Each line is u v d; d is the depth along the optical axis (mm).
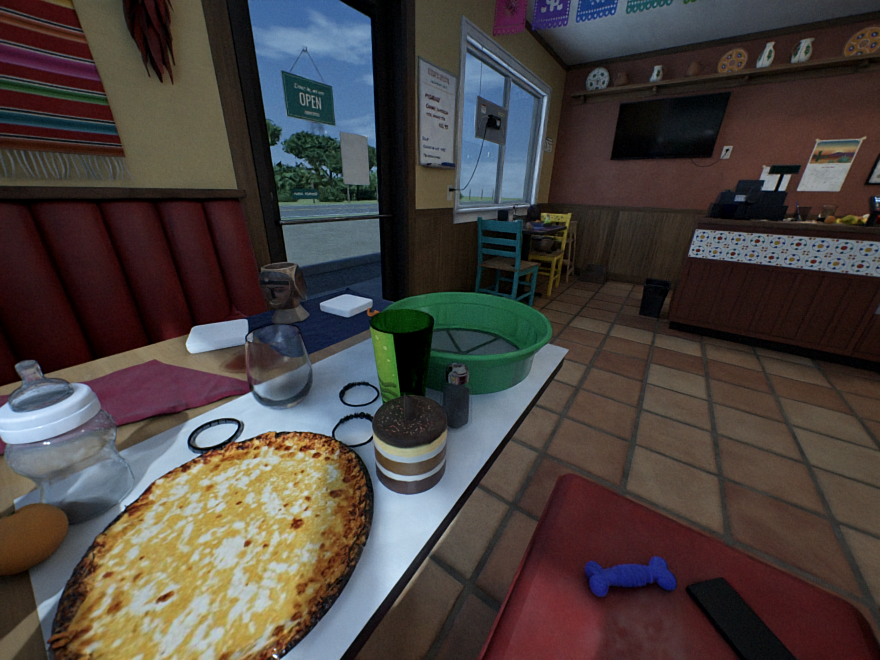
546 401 1777
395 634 833
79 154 970
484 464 410
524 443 1482
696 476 1326
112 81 994
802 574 994
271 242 1496
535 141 3809
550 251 3627
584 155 4070
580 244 4399
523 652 459
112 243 1009
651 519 651
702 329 2656
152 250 1071
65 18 891
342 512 328
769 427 1621
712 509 1188
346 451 397
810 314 2231
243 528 310
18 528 269
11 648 235
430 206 2404
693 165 3511
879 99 2722
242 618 246
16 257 851
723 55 3112
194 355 641
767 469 1370
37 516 281
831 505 1217
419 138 2121
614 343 2490
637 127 3618
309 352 663
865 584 972
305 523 317
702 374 2091
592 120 3916
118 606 251
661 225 3825
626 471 1347
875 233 1957
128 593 259
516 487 1256
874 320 2078
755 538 1091
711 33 3039
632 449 1464
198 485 353
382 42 1850
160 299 1104
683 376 2059
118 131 1029
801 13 2673
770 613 509
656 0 1952
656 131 3540
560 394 1844
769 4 2561
